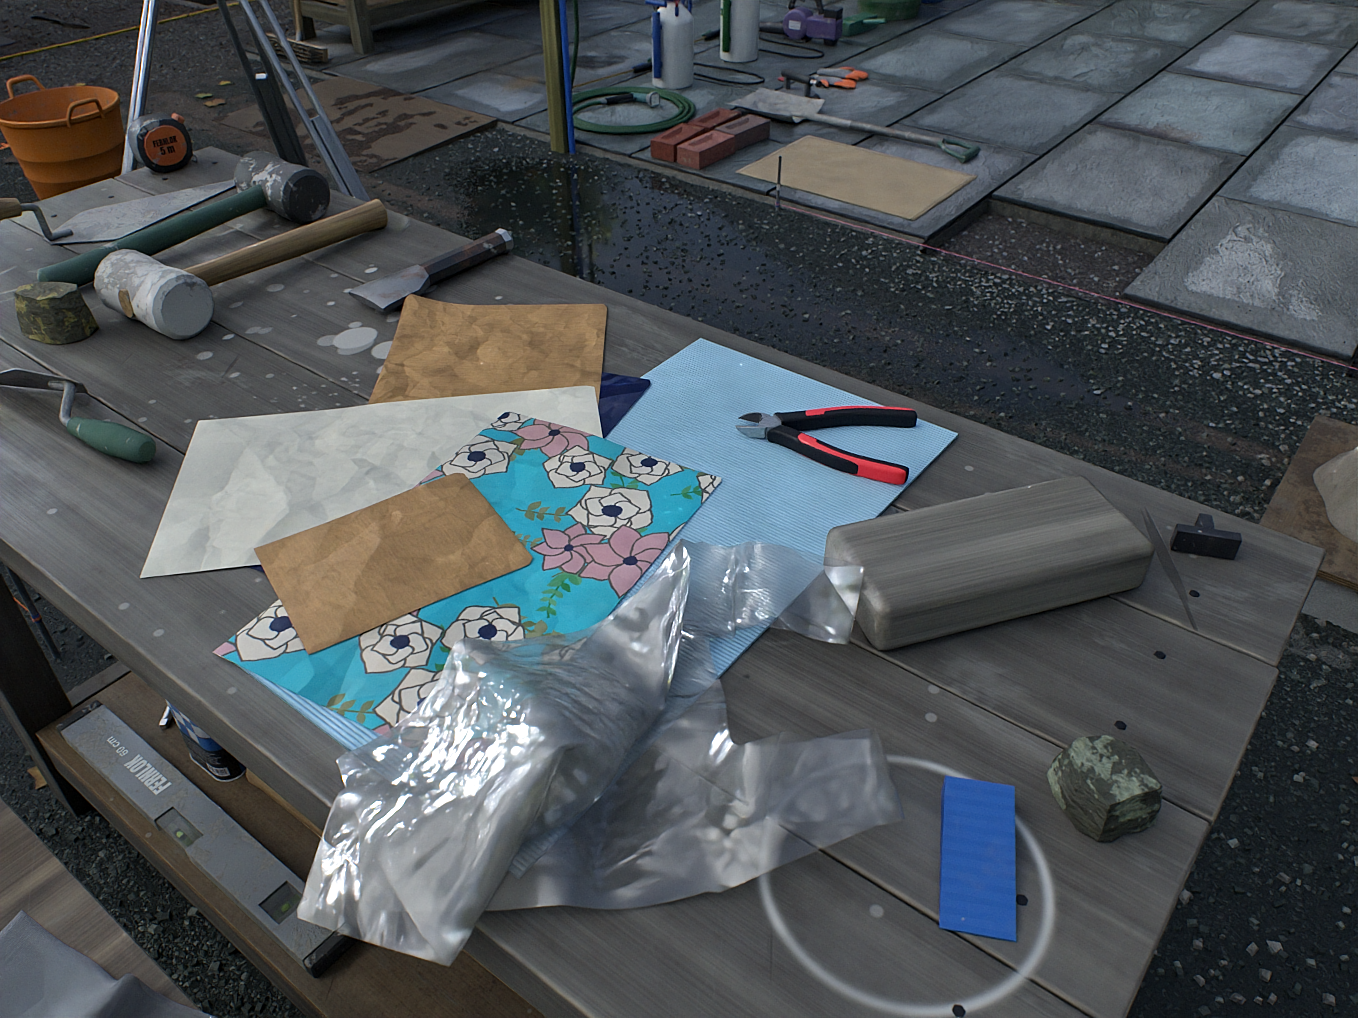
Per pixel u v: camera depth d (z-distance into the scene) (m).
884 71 4.706
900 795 0.631
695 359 1.031
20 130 3.420
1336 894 1.540
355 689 0.694
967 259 3.314
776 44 5.063
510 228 3.431
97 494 0.869
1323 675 1.880
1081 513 0.769
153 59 5.035
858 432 0.929
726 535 0.818
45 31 5.472
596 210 3.550
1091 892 0.579
